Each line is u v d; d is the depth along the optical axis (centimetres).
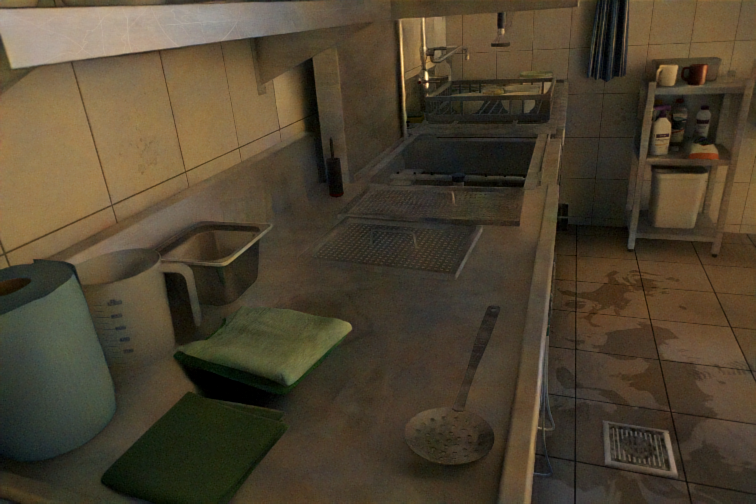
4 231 74.1
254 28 69.1
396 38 189.2
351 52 153.0
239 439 62.3
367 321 85.9
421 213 128.4
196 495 55.1
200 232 103.3
